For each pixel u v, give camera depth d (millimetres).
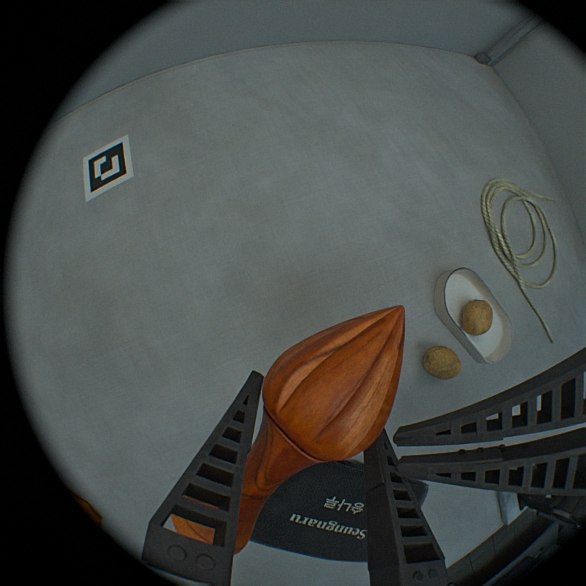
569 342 510
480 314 380
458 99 493
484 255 449
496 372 432
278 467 98
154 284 303
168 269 310
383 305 384
